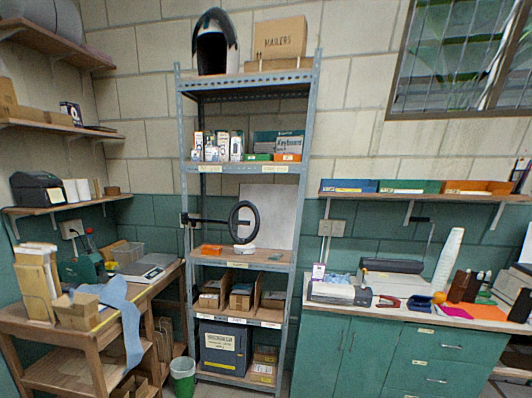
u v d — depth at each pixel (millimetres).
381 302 1584
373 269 1869
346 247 1984
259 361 2374
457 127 1559
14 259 1577
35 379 1625
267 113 1768
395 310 1563
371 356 1674
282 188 1916
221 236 2195
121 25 1774
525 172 1485
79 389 1552
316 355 1772
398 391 1726
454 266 1855
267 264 1788
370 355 1673
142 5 1701
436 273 1637
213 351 2243
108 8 1753
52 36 1390
